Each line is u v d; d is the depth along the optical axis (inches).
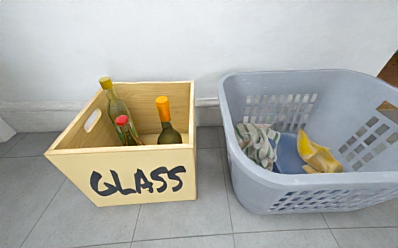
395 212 19.71
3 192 20.91
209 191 20.96
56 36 20.07
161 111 14.26
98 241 17.12
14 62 21.77
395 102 18.36
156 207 19.49
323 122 25.68
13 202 20.03
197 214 18.96
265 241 17.20
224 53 22.38
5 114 25.87
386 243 17.49
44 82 23.64
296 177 10.51
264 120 25.67
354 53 23.74
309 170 22.32
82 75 23.24
